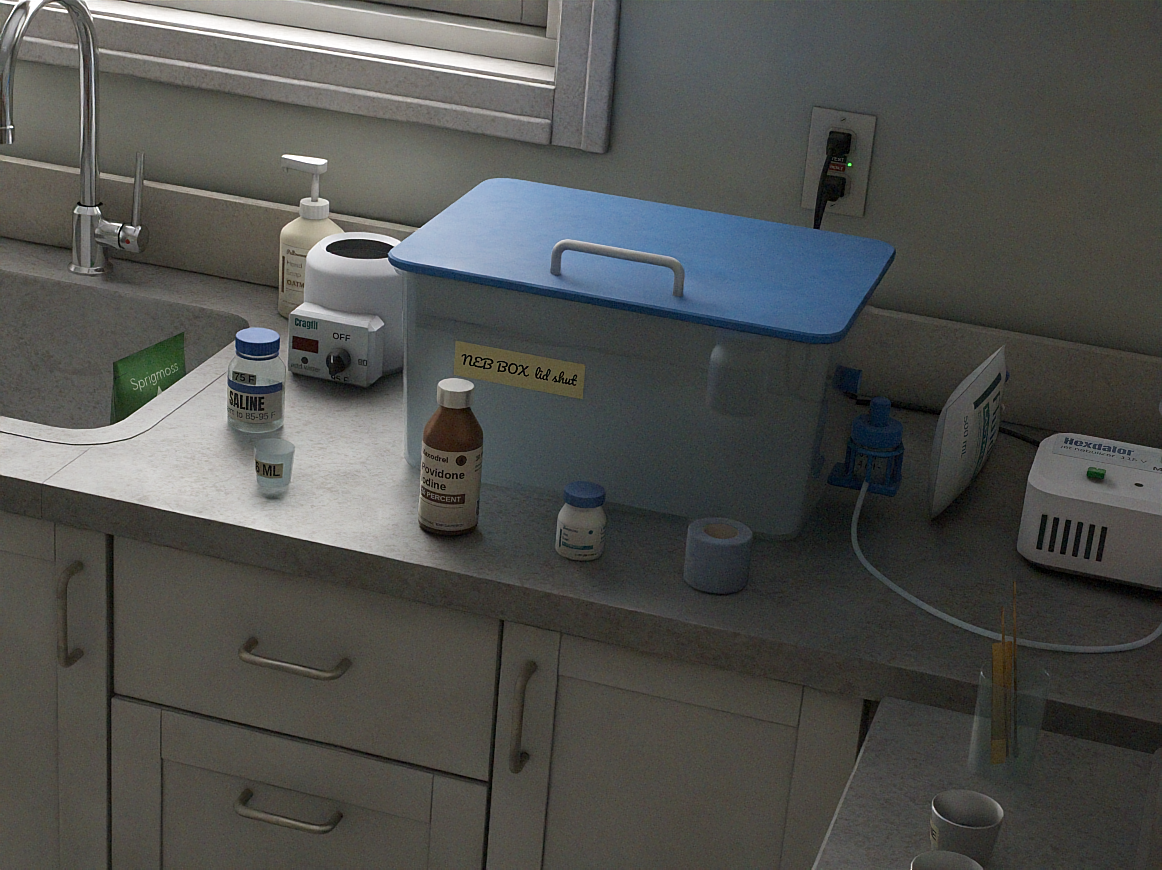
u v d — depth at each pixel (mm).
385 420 2368
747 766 2073
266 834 2268
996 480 2348
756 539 2172
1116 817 1779
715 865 2120
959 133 2437
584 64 2525
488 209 2324
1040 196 2434
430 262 2157
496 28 2628
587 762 2123
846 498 2277
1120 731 1917
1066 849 1731
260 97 2652
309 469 2240
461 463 2096
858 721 2017
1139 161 2389
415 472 2253
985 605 2080
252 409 2296
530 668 2087
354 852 2243
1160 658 2011
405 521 2148
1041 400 2475
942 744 1862
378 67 2601
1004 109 2413
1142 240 2418
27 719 2307
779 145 2501
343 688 2178
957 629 2032
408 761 2185
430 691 2149
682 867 2132
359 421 2361
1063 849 1731
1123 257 2430
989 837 1682
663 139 2539
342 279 2428
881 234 2502
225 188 2727
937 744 1862
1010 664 1821
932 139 2448
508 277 2135
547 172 2595
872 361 2518
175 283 2701
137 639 2232
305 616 2162
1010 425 2491
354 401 2409
